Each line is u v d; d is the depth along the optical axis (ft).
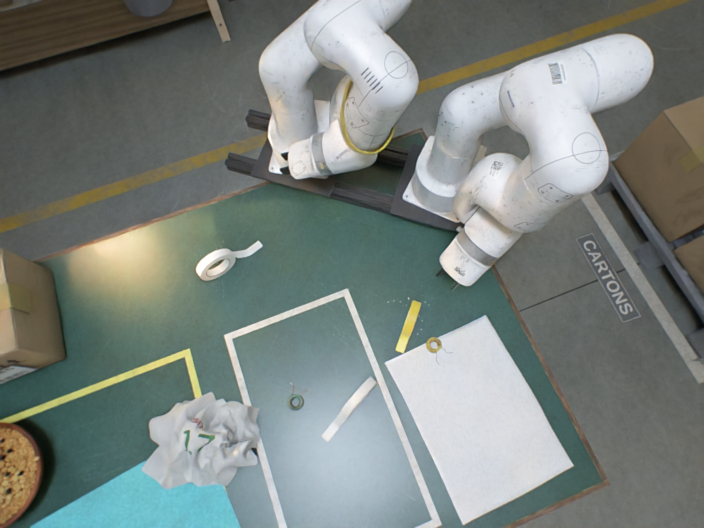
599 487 2.546
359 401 2.480
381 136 2.170
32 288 2.748
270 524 2.510
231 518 2.514
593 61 1.576
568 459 2.593
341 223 3.120
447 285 2.957
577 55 1.584
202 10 6.558
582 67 1.566
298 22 2.372
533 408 2.681
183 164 6.153
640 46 1.603
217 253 2.799
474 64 6.644
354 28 1.742
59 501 2.569
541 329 5.315
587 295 5.444
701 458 4.828
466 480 2.563
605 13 6.924
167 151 6.229
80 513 2.536
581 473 2.571
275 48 2.306
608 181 5.593
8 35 6.430
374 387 2.747
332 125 2.552
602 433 4.924
